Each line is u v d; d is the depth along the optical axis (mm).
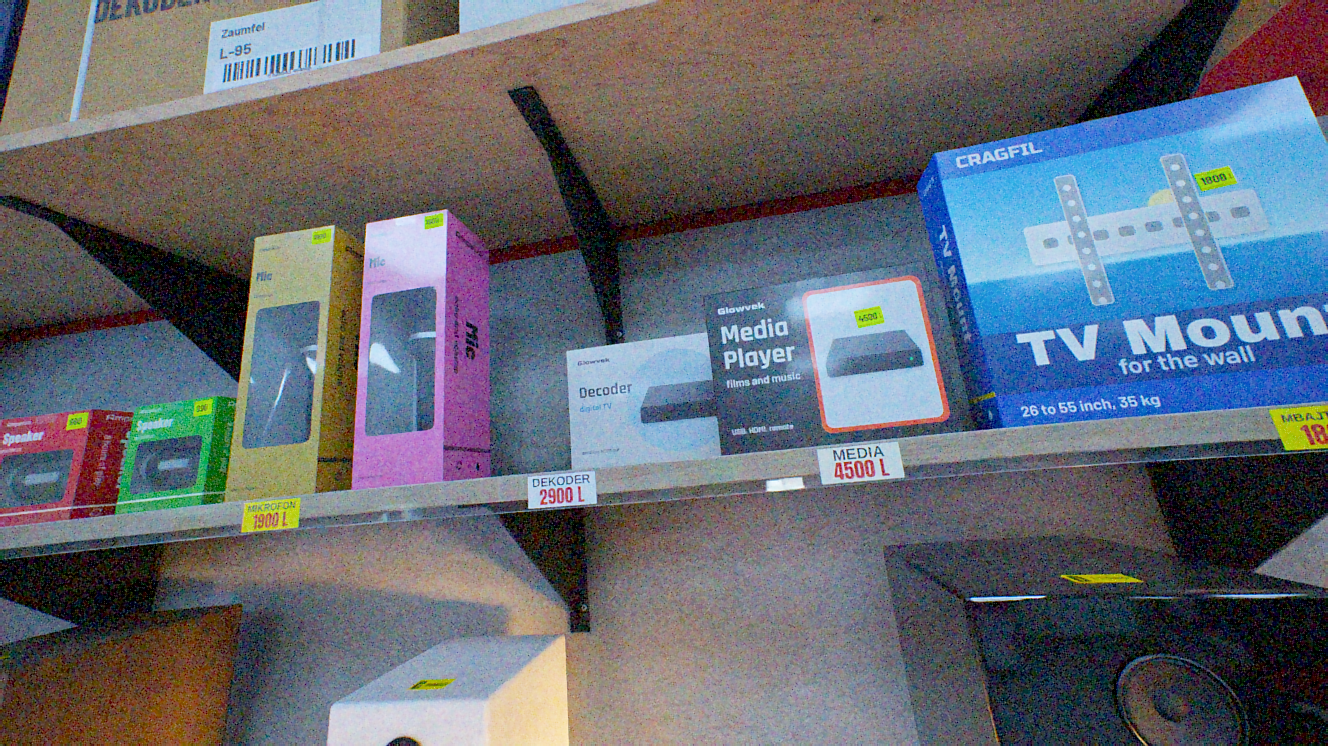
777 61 430
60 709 456
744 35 401
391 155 505
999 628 288
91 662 477
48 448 502
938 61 446
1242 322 342
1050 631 284
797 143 542
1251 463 422
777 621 549
